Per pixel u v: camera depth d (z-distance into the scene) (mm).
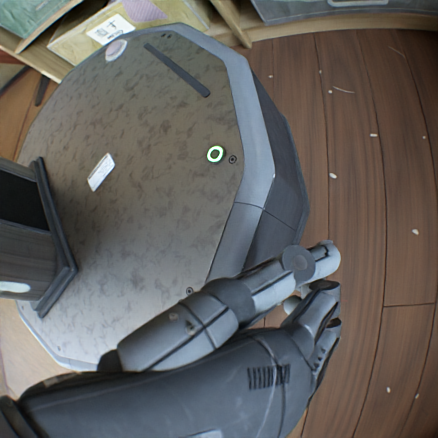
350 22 528
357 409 380
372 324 419
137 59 418
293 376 99
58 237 389
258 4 493
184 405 78
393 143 468
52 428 56
